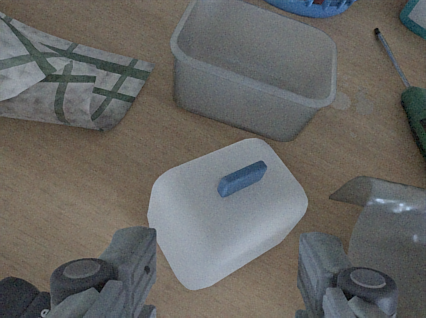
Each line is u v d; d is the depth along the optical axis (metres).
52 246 0.187
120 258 0.104
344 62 0.353
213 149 0.250
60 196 0.203
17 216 0.191
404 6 0.433
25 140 0.218
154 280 0.127
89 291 0.089
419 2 0.406
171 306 0.185
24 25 0.264
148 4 0.328
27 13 0.282
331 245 0.118
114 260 0.103
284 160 0.261
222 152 0.189
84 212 0.202
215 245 0.158
